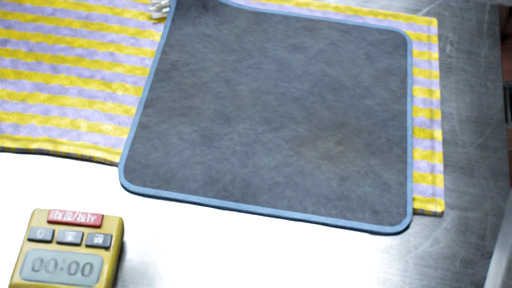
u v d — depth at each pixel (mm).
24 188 672
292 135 722
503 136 747
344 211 669
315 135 723
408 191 684
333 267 636
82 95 745
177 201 672
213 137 714
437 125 745
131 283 615
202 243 644
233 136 717
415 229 666
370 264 640
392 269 638
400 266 640
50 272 593
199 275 623
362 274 633
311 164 699
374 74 784
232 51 796
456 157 725
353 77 779
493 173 714
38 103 734
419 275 635
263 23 828
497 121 760
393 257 646
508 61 2333
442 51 826
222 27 820
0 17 815
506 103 2227
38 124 716
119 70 771
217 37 809
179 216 661
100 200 668
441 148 725
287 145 713
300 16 839
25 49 784
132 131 713
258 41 808
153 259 631
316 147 713
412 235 662
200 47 797
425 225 670
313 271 632
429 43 827
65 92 746
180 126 721
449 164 719
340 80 775
